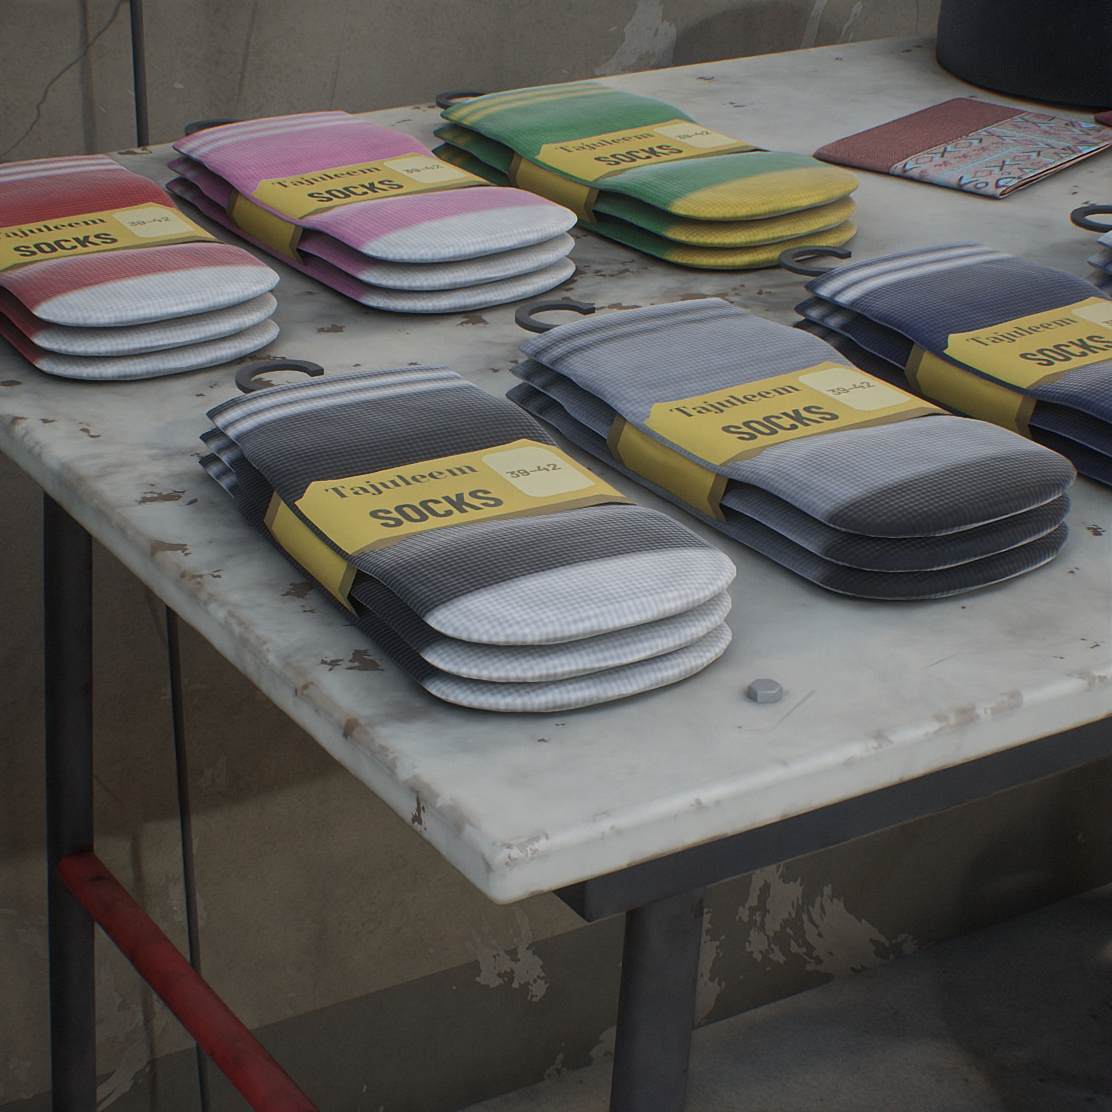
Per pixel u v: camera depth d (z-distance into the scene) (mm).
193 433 878
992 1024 1873
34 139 1397
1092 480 845
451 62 1507
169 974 1110
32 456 874
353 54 1474
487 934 1744
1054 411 854
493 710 697
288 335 963
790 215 1031
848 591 758
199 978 1108
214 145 1087
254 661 744
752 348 868
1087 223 1036
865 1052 1844
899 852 1912
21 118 1389
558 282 999
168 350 922
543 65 1538
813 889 1881
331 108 1479
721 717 701
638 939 772
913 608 760
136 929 1140
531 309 941
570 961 1788
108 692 1537
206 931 1630
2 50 1371
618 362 858
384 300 976
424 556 723
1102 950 1958
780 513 779
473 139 1132
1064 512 782
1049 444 855
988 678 721
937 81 1292
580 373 854
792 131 1208
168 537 804
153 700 1554
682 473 809
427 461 792
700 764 678
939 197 1118
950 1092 1800
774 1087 1807
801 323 953
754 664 729
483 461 792
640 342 873
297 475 781
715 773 674
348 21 1466
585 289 1008
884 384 854
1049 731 722
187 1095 1666
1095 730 767
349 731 699
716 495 796
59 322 907
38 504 1473
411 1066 1751
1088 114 1241
